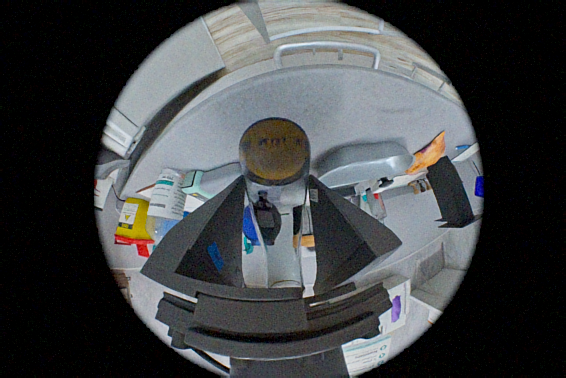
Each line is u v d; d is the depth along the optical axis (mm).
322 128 105
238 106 72
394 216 349
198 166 134
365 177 170
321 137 118
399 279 216
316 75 54
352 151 123
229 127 90
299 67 55
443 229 234
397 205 362
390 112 74
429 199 317
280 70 57
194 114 65
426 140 98
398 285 192
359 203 371
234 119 83
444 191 132
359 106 76
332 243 55
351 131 108
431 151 102
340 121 95
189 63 151
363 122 93
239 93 61
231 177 131
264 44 307
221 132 93
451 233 204
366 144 126
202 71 224
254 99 69
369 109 77
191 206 311
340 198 58
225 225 53
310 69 50
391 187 347
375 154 112
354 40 243
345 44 53
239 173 132
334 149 140
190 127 75
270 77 55
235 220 67
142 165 87
